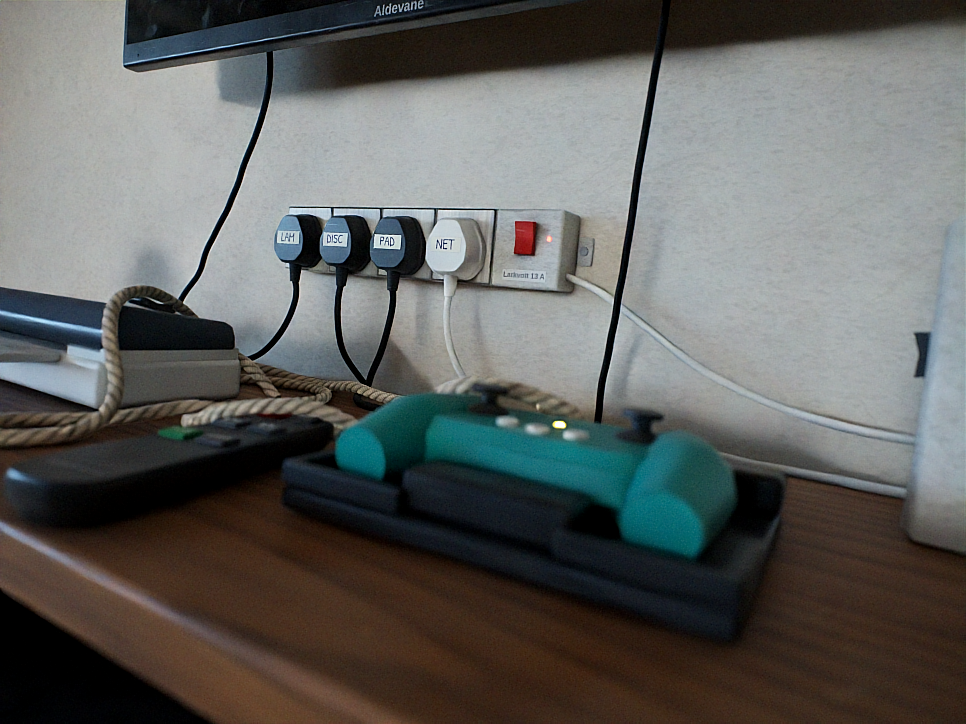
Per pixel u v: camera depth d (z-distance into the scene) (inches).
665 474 8.75
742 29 19.41
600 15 21.63
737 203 19.58
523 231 21.43
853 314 18.10
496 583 8.82
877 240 17.78
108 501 9.37
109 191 36.20
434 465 10.03
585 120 21.97
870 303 17.89
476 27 24.05
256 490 11.75
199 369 18.30
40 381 17.63
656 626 8.02
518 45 23.19
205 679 7.07
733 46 19.55
